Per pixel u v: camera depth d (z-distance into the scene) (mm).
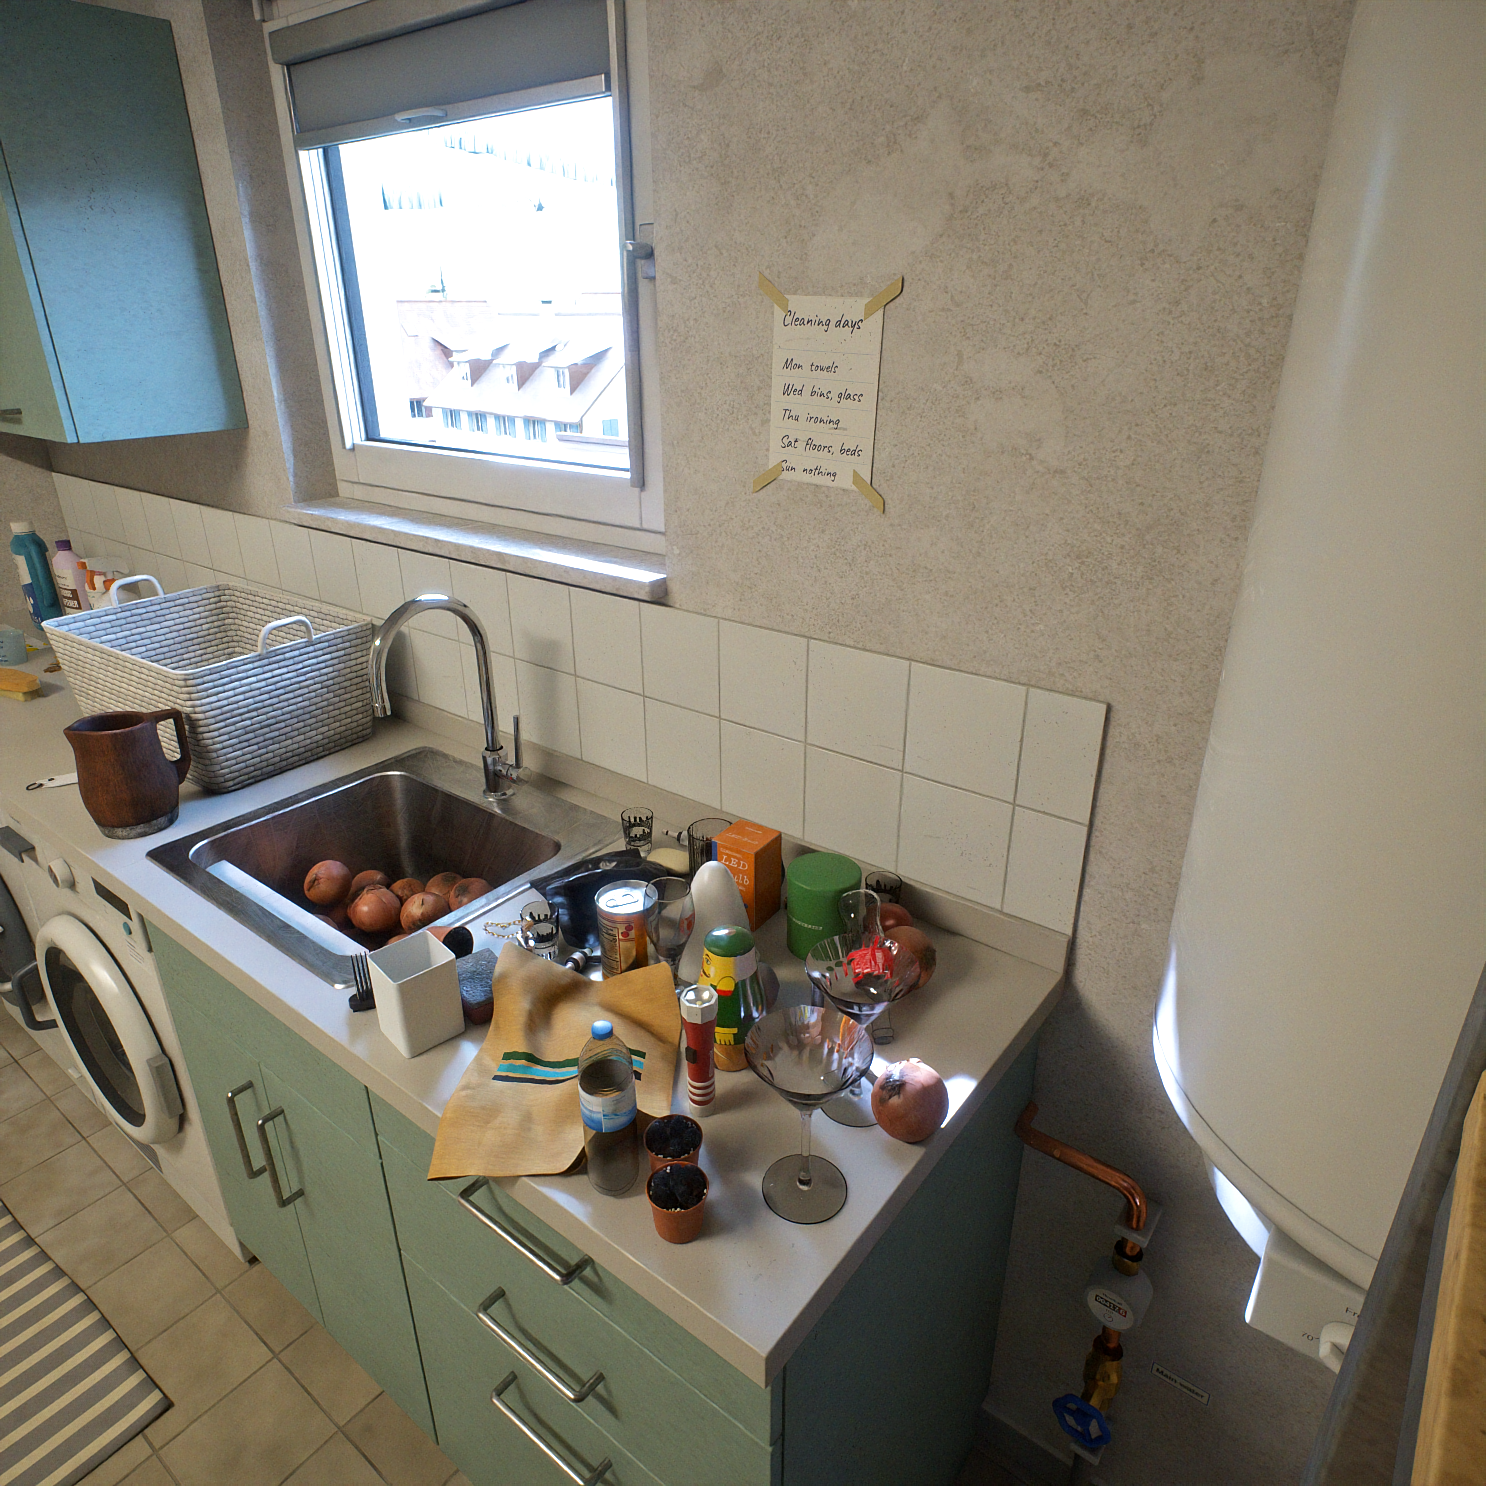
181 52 1737
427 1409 1449
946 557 1138
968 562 1123
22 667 2275
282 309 1880
